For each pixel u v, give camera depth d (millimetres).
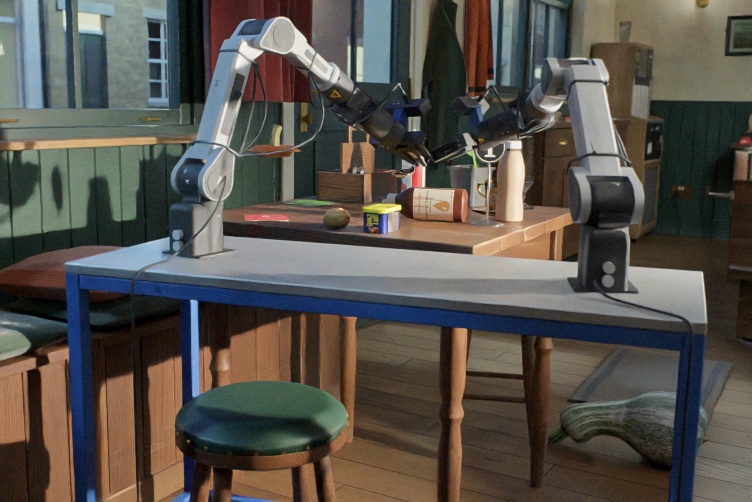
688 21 6594
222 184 1454
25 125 2356
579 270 1273
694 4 6557
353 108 1690
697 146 6683
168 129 2807
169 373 2167
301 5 2934
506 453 2507
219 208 1474
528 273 1363
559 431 2547
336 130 3528
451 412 1714
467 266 1412
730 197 3728
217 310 1962
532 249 2052
